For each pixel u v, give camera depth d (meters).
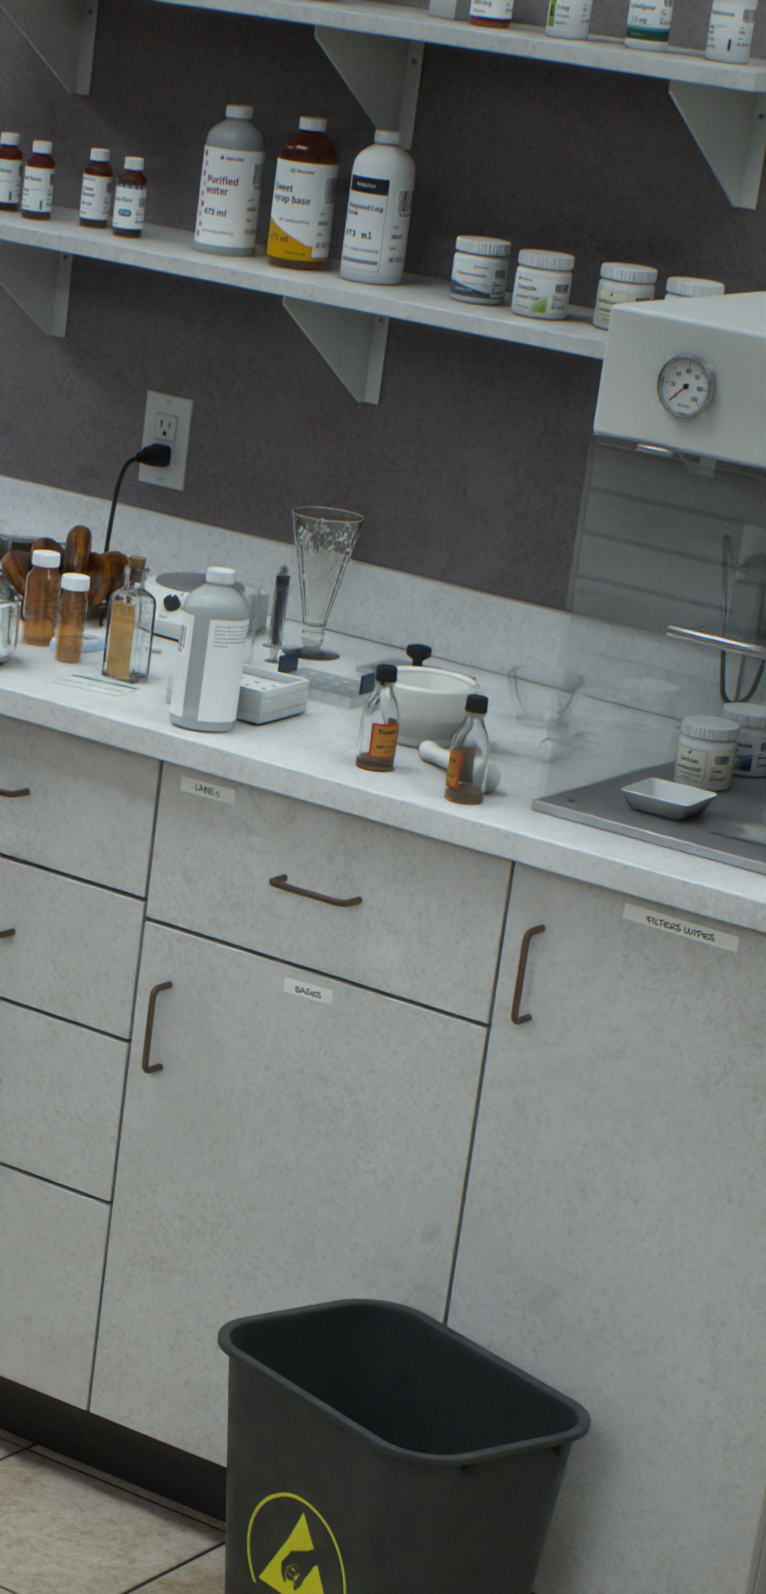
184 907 4.168
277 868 4.080
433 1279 4.077
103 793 4.200
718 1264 3.857
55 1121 4.349
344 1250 4.140
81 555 4.537
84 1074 4.307
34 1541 4.324
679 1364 3.912
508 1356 4.040
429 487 4.567
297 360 4.640
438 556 4.581
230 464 4.735
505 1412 3.959
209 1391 4.300
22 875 4.297
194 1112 4.223
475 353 4.487
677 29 4.236
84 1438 4.523
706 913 3.750
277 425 4.679
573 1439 3.808
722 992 3.784
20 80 4.797
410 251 4.510
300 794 4.013
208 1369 4.294
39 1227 4.399
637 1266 3.916
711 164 4.157
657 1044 3.843
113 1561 4.296
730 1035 3.789
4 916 4.326
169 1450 4.447
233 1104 4.188
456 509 4.551
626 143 4.306
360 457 4.617
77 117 4.756
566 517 4.463
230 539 4.738
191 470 4.772
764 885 3.763
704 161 4.253
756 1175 3.807
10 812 4.287
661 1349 3.921
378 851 3.996
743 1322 3.854
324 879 4.046
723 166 4.179
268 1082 4.152
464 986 3.969
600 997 3.871
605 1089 3.892
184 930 4.186
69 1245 4.378
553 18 4.146
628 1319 3.938
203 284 4.699
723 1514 3.920
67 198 4.794
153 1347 4.335
